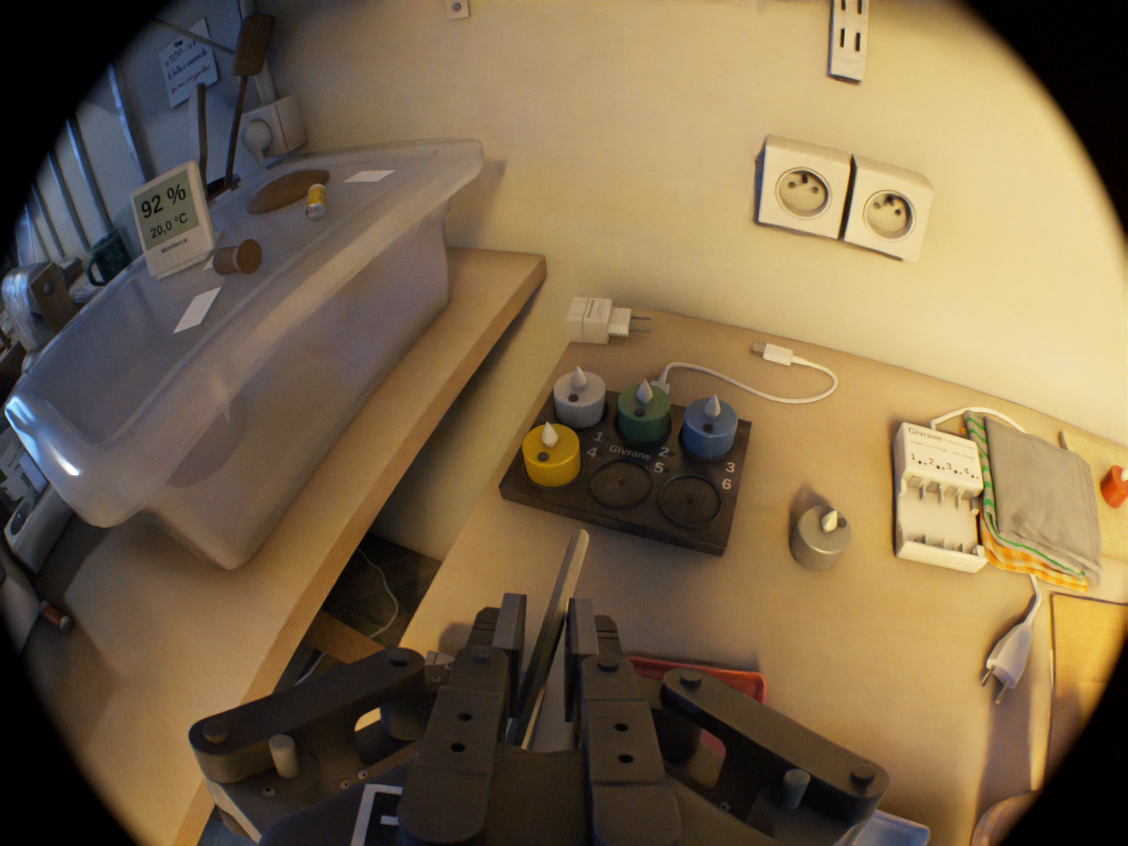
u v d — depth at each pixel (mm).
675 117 371
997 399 406
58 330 521
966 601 282
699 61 326
